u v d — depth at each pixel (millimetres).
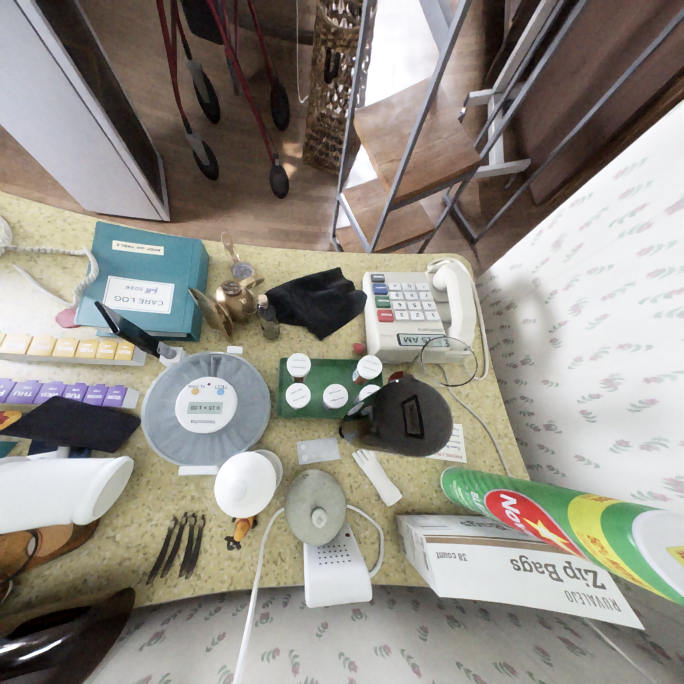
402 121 1012
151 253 402
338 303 437
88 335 385
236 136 1635
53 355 347
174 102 1644
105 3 1745
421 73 1878
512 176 1586
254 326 413
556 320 381
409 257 485
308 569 241
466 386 404
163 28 1149
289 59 1832
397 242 1151
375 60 1886
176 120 1612
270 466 251
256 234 1439
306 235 1467
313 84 1394
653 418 304
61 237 433
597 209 366
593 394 340
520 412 419
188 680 234
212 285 433
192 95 1675
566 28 799
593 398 340
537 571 259
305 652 246
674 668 317
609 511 195
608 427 330
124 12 1750
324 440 357
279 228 1467
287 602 304
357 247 1381
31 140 1153
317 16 1294
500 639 288
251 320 382
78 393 333
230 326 375
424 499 343
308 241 1454
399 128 1003
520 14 1631
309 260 467
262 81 1767
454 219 1567
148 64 1687
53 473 254
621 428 321
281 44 1854
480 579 252
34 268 412
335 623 276
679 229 309
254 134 1654
